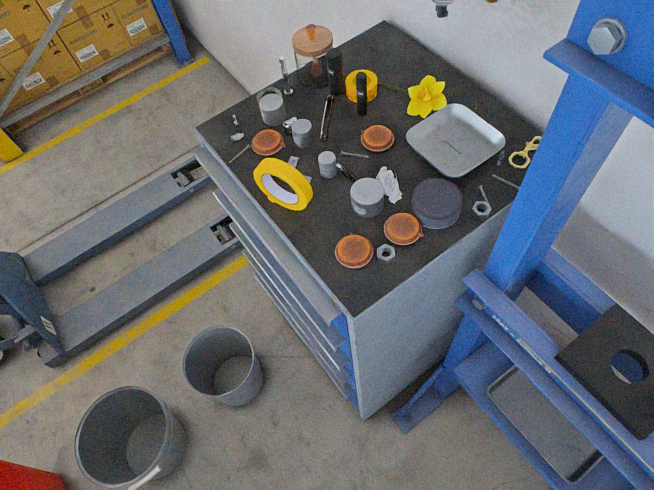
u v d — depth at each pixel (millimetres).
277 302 1515
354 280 835
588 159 590
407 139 932
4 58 2270
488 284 893
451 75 1060
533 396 1177
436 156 935
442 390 1609
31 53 2244
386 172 911
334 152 982
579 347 800
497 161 932
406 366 1383
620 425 753
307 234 890
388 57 1108
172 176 2224
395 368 1304
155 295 1906
